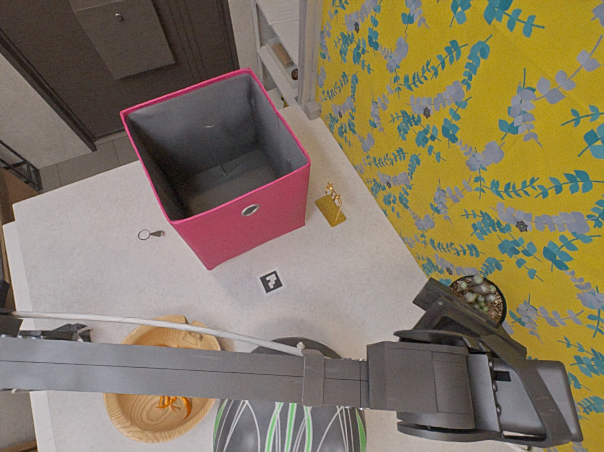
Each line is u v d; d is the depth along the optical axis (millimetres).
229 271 794
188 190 867
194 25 1549
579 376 505
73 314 293
